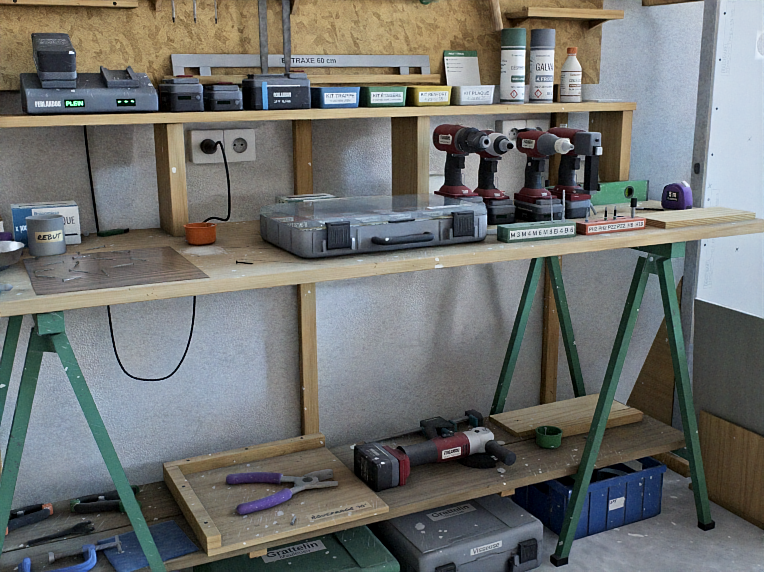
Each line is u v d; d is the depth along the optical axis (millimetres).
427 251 1822
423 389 2631
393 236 1806
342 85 2268
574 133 2186
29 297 1460
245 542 1838
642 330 2966
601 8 2565
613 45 2668
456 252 1810
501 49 2379
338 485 2085
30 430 2155
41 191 2051
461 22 2378
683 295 2665
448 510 2252
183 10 2058
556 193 2254
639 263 2150
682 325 2681
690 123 2866
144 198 2157
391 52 2308
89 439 2224
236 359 2351
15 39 1919
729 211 2211
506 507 2260
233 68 2137
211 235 1908
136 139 2119
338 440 2541
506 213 2146
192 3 2064
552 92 2442
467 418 2477
